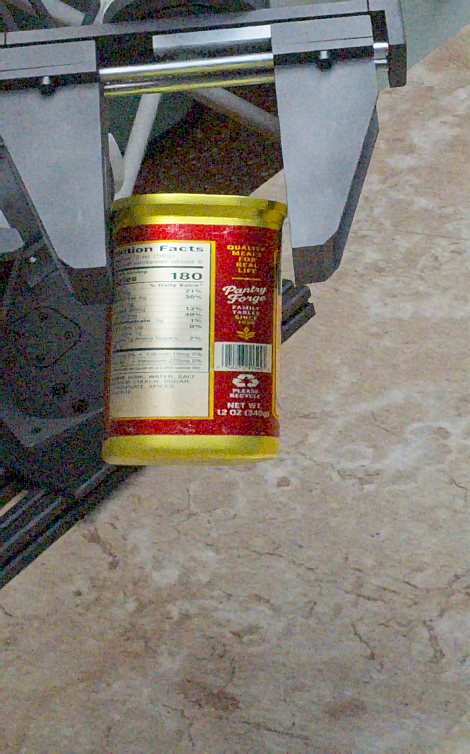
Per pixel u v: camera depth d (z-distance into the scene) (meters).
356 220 1.171
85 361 0.988
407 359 1.047
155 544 0.954
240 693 0.861
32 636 0.913
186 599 0.917
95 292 0.626
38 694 0.880
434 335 1.061
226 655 0.882
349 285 1.114
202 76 0.669
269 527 0.951
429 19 1.821
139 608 0.917
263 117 2.296
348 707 0.844
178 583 0.927
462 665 0.854
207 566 0.934
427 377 1.031
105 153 0.649
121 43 0.667
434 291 1.096
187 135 2.858
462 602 0.887
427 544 0.923
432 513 0.941
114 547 0.956
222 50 0.676
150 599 0.921
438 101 1.276
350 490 0.964
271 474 0.984
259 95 2.926
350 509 0.952
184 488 0.986
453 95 1.279
